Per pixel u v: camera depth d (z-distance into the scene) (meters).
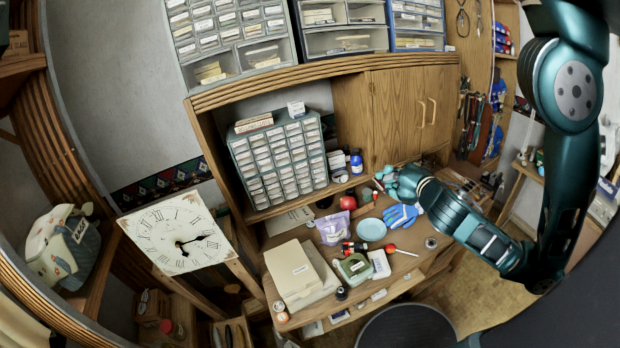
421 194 0.363
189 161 0.798
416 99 0.686
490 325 0.696
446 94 0.730
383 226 0.765
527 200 1.049
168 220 0.375
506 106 1.044
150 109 0.634
